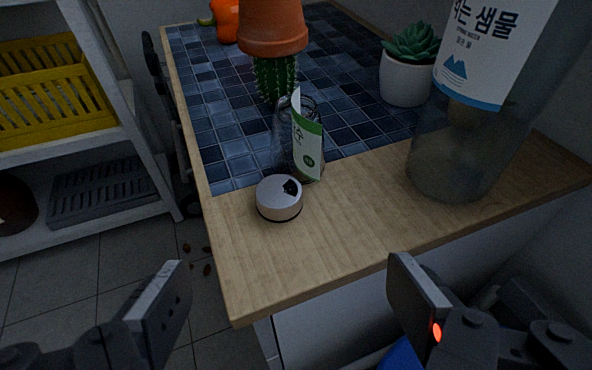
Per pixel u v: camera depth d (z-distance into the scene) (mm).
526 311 420
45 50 1050
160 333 93
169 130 1428
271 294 257
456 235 306
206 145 390
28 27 993
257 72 401
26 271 1188
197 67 537
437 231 295
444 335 75
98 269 1186
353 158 369
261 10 331
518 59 196
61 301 1103
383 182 341
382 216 309
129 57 1160
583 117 348
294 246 288
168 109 1011
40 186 1331
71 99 871
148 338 86
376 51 564
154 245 1254
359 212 313
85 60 854
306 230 300
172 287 104
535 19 179
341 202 323
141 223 1332
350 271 270
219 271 272
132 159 1364
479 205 316
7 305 1098
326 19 679
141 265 1194
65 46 1063
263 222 307
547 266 444
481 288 582
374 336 515
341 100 455
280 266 274
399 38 402
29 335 1026
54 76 818
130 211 1224
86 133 950
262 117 430
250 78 506
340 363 567
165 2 1084
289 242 291
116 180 1266
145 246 1252
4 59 1025
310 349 416
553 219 415
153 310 89
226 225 306
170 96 1206
